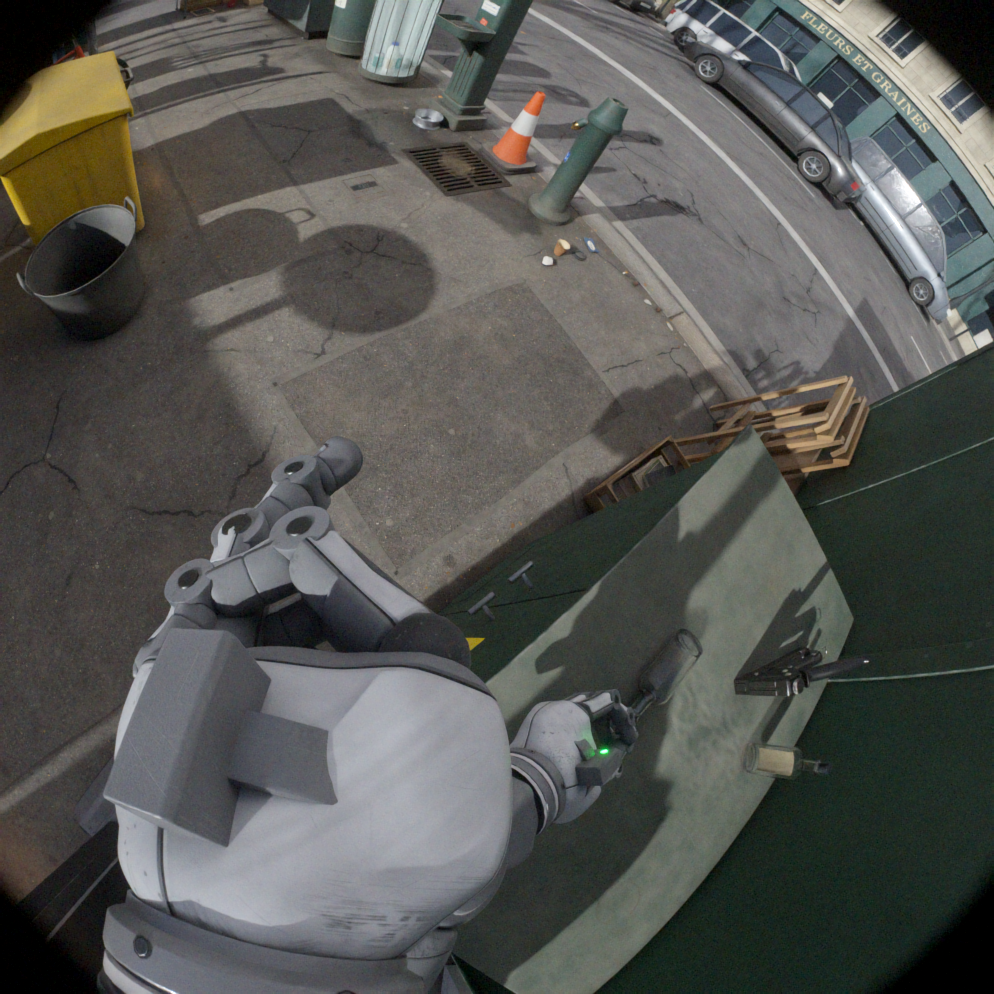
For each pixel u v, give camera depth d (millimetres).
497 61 1719
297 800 53
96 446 1074
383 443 1436
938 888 184
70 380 1072
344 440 172
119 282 1017
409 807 58
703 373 2151
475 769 67
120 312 1119
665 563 538
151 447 1150
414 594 1339
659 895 408
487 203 1959
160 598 1057
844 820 368
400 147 1893
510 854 199
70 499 1003
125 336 1184
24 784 681
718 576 566
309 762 57
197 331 1293
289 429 1334
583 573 650
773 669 542
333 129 1785
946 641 455
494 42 1571
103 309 1032
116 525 1052
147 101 1430
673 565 542
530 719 290
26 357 1005
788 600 613
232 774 51
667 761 464
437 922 55
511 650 530
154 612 1039
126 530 1062
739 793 488
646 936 384
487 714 75
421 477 1451
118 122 768
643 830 428
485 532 1478
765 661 562
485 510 1499
